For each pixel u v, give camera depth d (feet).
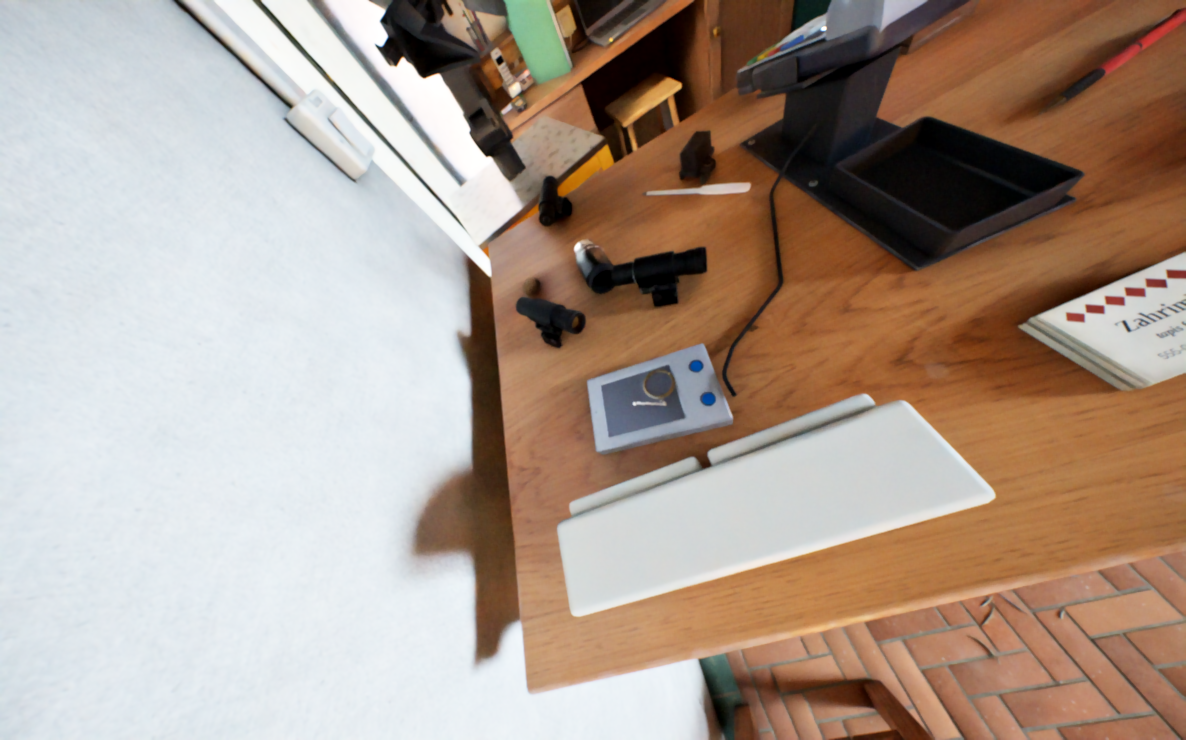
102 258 0.548
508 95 4.947
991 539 0.544
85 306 0.508
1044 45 0.933
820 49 0.804
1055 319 0.607
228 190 0.796
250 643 0.515
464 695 0.793
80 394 0.469
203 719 0.446
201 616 0.482
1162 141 0.704
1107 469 0.527
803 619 0.595
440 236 1.754
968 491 0.366
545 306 1.109
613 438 0.869
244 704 0.483
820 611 0.590
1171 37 0.796
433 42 1.059
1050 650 2.079
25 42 0.576
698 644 0.641
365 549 0.730
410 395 1.056
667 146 1.522
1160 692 1.864
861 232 0.903
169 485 0.508
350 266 1.057
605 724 1.243
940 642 2.279
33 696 0.355
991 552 0.538
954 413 0.640
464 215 2.412
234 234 0.764
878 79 0.863
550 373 1.156
